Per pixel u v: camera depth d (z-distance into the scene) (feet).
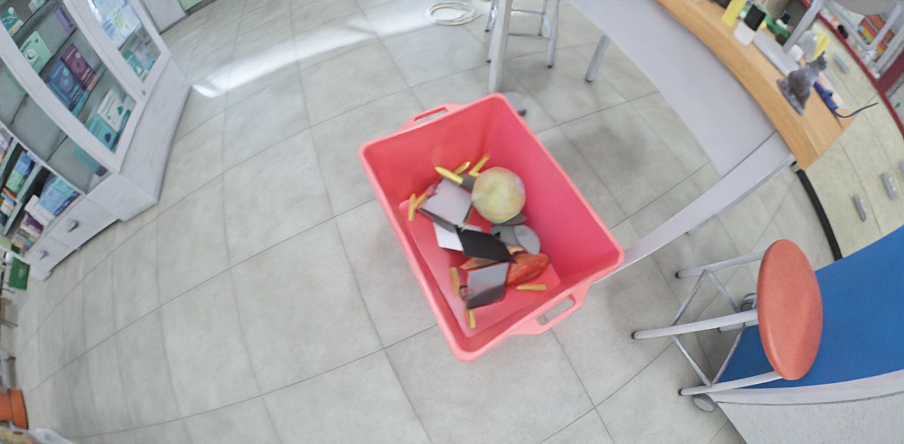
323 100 3.773
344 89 3.863
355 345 2.500
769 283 1.242
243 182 3.193
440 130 2.479
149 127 2.897
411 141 2.418
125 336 2.137
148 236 2.796
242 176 3.230
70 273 2.276
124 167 2.315
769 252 1.350
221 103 3.853
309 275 2.755
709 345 2.480
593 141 3.568
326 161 3.329
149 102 2.862
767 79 0.645
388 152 2.406
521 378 2.424
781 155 0.721
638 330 2.596
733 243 3.017
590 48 4.517
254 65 4.258
